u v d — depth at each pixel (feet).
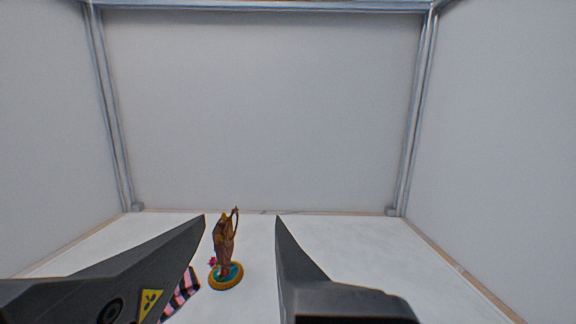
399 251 1.631
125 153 2.112
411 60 1.900
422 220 1.906
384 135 2.075
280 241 0.290
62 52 1.590
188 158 2.148
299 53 1.891
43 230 1.486
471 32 1.428
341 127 2.058
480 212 1.339
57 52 1.555
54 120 1.543
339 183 2.207
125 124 2.064
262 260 1.503
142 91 1.984
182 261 0.322
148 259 0.254
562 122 0.947
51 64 1.518
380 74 1.932
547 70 1.005
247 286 1.272
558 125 0.961
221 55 1.900
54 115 1.543
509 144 1.171
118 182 2.115
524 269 1.087
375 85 1.957
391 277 1.364
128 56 1.907
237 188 2.229
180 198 2.263
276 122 2.050
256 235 1.815
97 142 1.896
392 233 1.883
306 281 0.199
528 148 1.079
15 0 1.312
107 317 0.204
